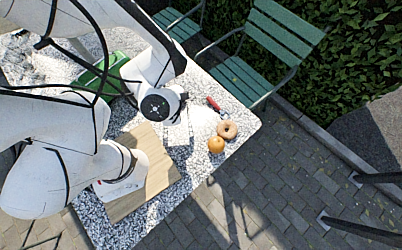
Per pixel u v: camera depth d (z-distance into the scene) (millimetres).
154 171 629
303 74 1235
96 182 543
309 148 1396
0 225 1259
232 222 1213
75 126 288
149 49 382
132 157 516
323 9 900
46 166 269
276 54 973
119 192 554
